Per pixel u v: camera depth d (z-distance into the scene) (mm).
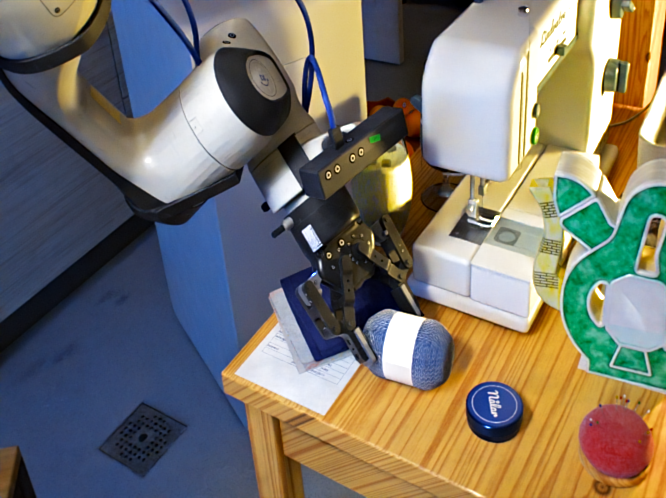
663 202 726
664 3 1297
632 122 1262
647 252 790
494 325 921
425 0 3987
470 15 876
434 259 915
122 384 2018
